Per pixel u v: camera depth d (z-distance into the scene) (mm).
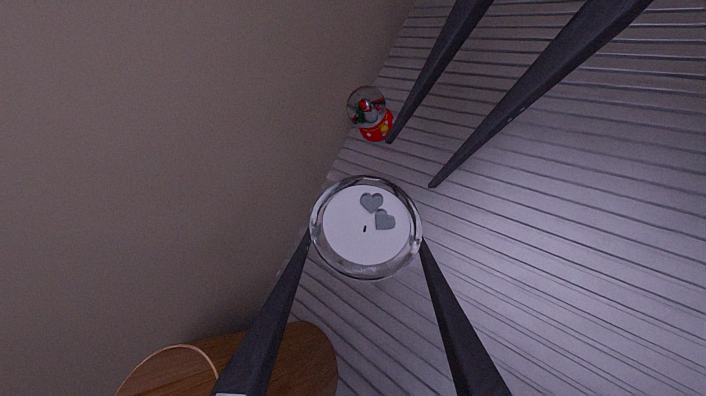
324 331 561
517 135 508
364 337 521
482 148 529
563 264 416
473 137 150
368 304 537
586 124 461
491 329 432
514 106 133
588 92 474
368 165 641
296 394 386
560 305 412
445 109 601
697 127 395
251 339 114
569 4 539
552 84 127
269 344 113
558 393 375
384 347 498
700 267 352
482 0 147
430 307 483
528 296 424
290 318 608
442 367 447
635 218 395
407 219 188
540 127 503
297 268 158
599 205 419
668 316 351
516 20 581
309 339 499
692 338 343
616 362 359
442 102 602
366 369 500
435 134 596
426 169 569
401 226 190
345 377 513
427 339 480
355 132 691
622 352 359
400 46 717
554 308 405
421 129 606
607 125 446
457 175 535
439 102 605
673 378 333
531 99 131
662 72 435
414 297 501
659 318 354
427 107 629
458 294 480
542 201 455
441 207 530
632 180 419
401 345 486
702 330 334
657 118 419
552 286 414
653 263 372
